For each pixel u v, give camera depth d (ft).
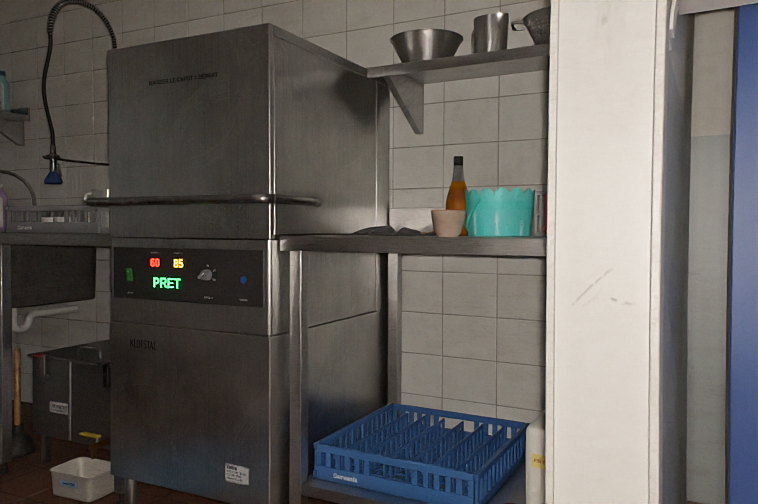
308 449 6.421
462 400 7.575
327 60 6.614
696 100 6.371
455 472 5.437
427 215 7.652
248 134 5.888
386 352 7.921
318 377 6.560
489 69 6.990
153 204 6.139
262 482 5.907
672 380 4.254
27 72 11.047
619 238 2.787
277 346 5.932
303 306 5.948
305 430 6.015
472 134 7.432
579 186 2.858
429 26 7.649
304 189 6.279
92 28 10.295
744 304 4.785
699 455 6.438
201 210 6.171
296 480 5.981
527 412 7.217
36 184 11.025
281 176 5.943
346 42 8.182
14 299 8.593
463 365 7.552
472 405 7.512
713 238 6.330
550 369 2.937
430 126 7.671
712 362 6.362
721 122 6.278
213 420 6.162
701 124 6.355
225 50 5.985
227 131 6.000
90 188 10.422
